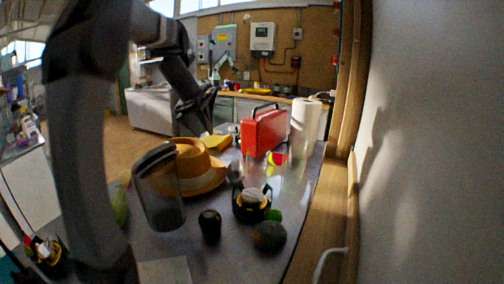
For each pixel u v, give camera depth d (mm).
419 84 148
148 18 213
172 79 385
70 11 103
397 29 211
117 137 3242
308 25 2006
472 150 60
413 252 102
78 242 132
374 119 373
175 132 3013
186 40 352
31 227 799
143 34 220
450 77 85
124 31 145
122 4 126
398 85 223
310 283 260
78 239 131
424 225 100
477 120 56
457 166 75
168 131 2996
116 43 138
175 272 294
